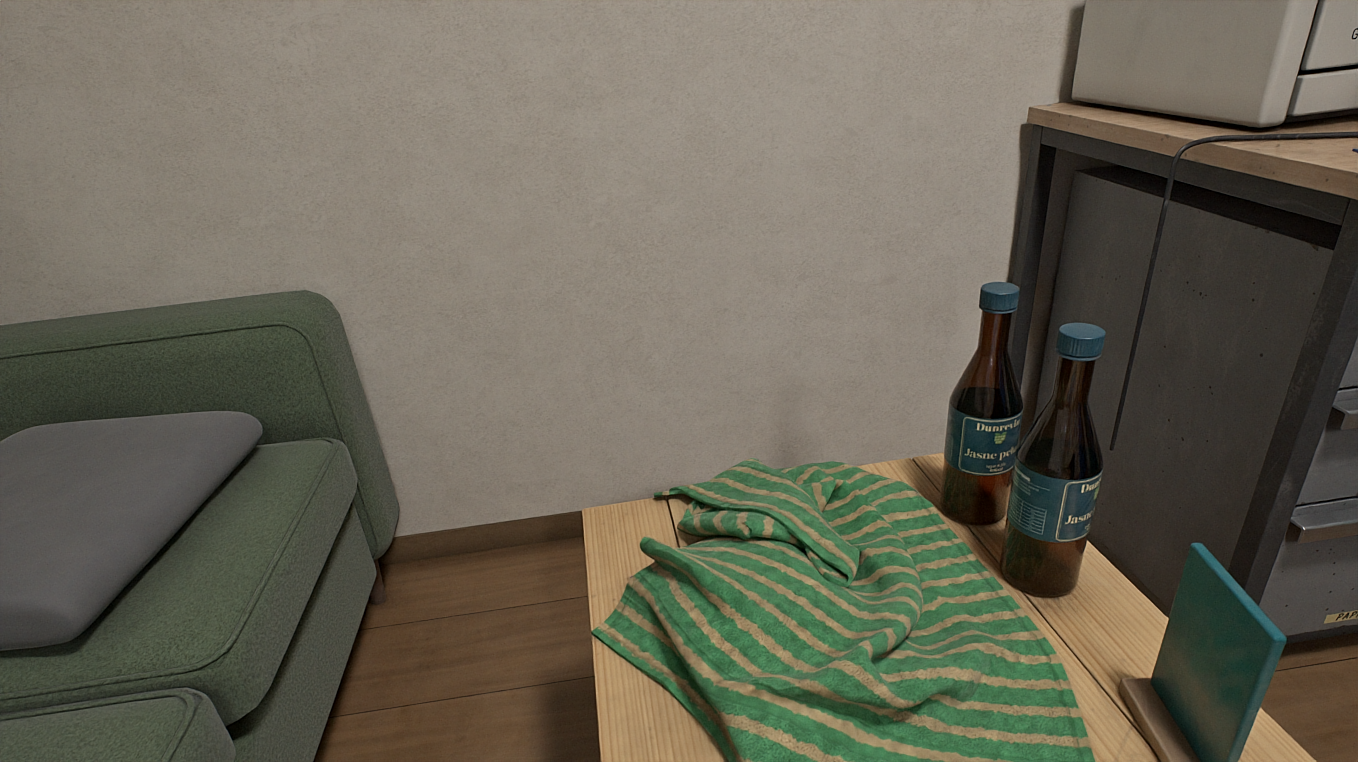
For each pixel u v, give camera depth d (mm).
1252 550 911
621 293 1315
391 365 1325
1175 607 541
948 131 1254
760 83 1185
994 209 1326
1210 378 1010
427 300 1279
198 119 1115
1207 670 507
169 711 673
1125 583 697
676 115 1192
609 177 1223
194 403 1097
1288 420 838
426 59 1115
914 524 792
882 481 843
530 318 1316
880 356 1433
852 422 1493
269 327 1076
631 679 647
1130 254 1131
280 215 1189
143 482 872
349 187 1183
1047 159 1240
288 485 988
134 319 1097
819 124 1224
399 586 1446
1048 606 680
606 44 1134
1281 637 442
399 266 1248
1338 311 764
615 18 1120
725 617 626
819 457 1522
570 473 1469
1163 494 1129
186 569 839
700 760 572
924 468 888
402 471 1423
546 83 1149
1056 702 586
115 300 1218
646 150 1211
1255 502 897
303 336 1088
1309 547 993
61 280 1195
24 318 1214
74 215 1154
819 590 647
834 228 1307
